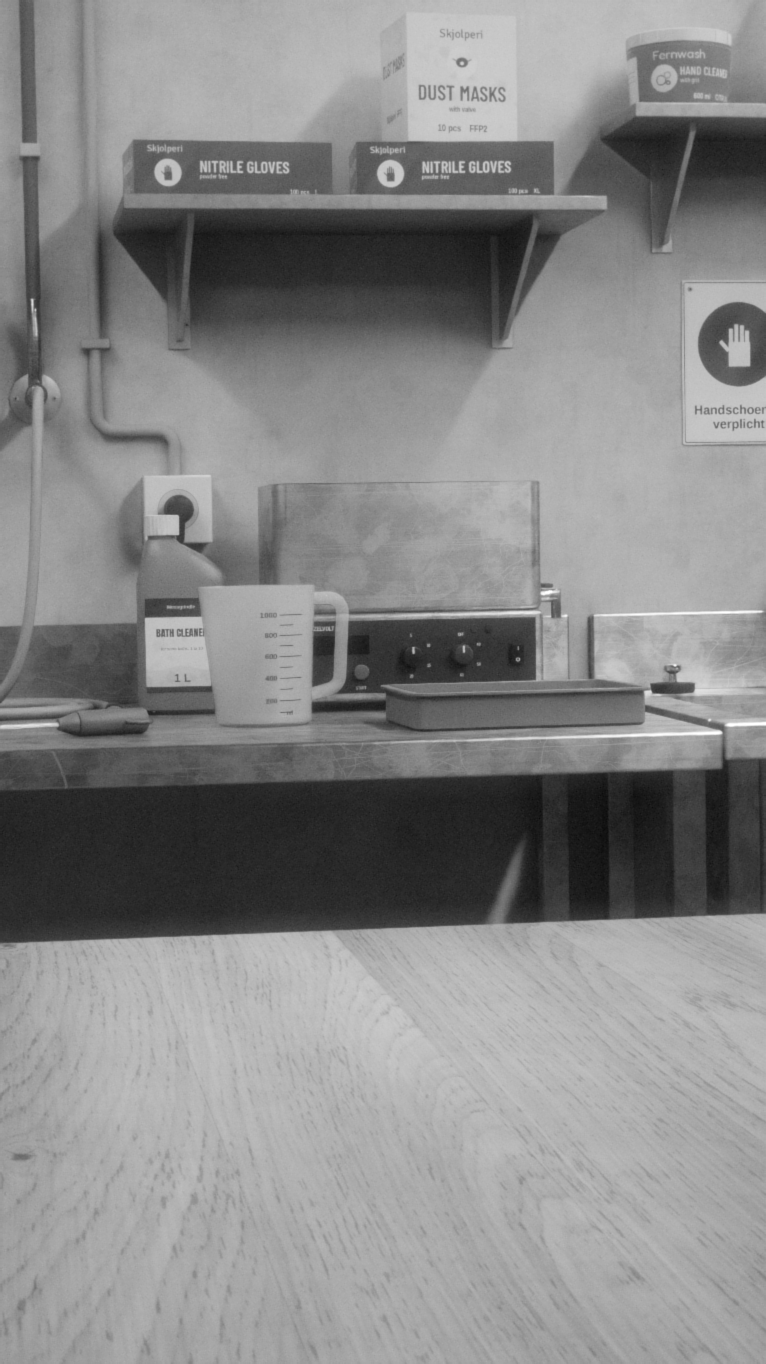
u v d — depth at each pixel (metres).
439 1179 0.779
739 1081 0.912
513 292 3.123
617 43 3.221
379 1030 1.018
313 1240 0.713
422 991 1.105
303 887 3.217
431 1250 0.701
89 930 3.179
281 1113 0.873
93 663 3.148
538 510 2.958
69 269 3.133
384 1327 0.633
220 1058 0.968
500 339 3.211
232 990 1.115
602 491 3.249
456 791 3.240
